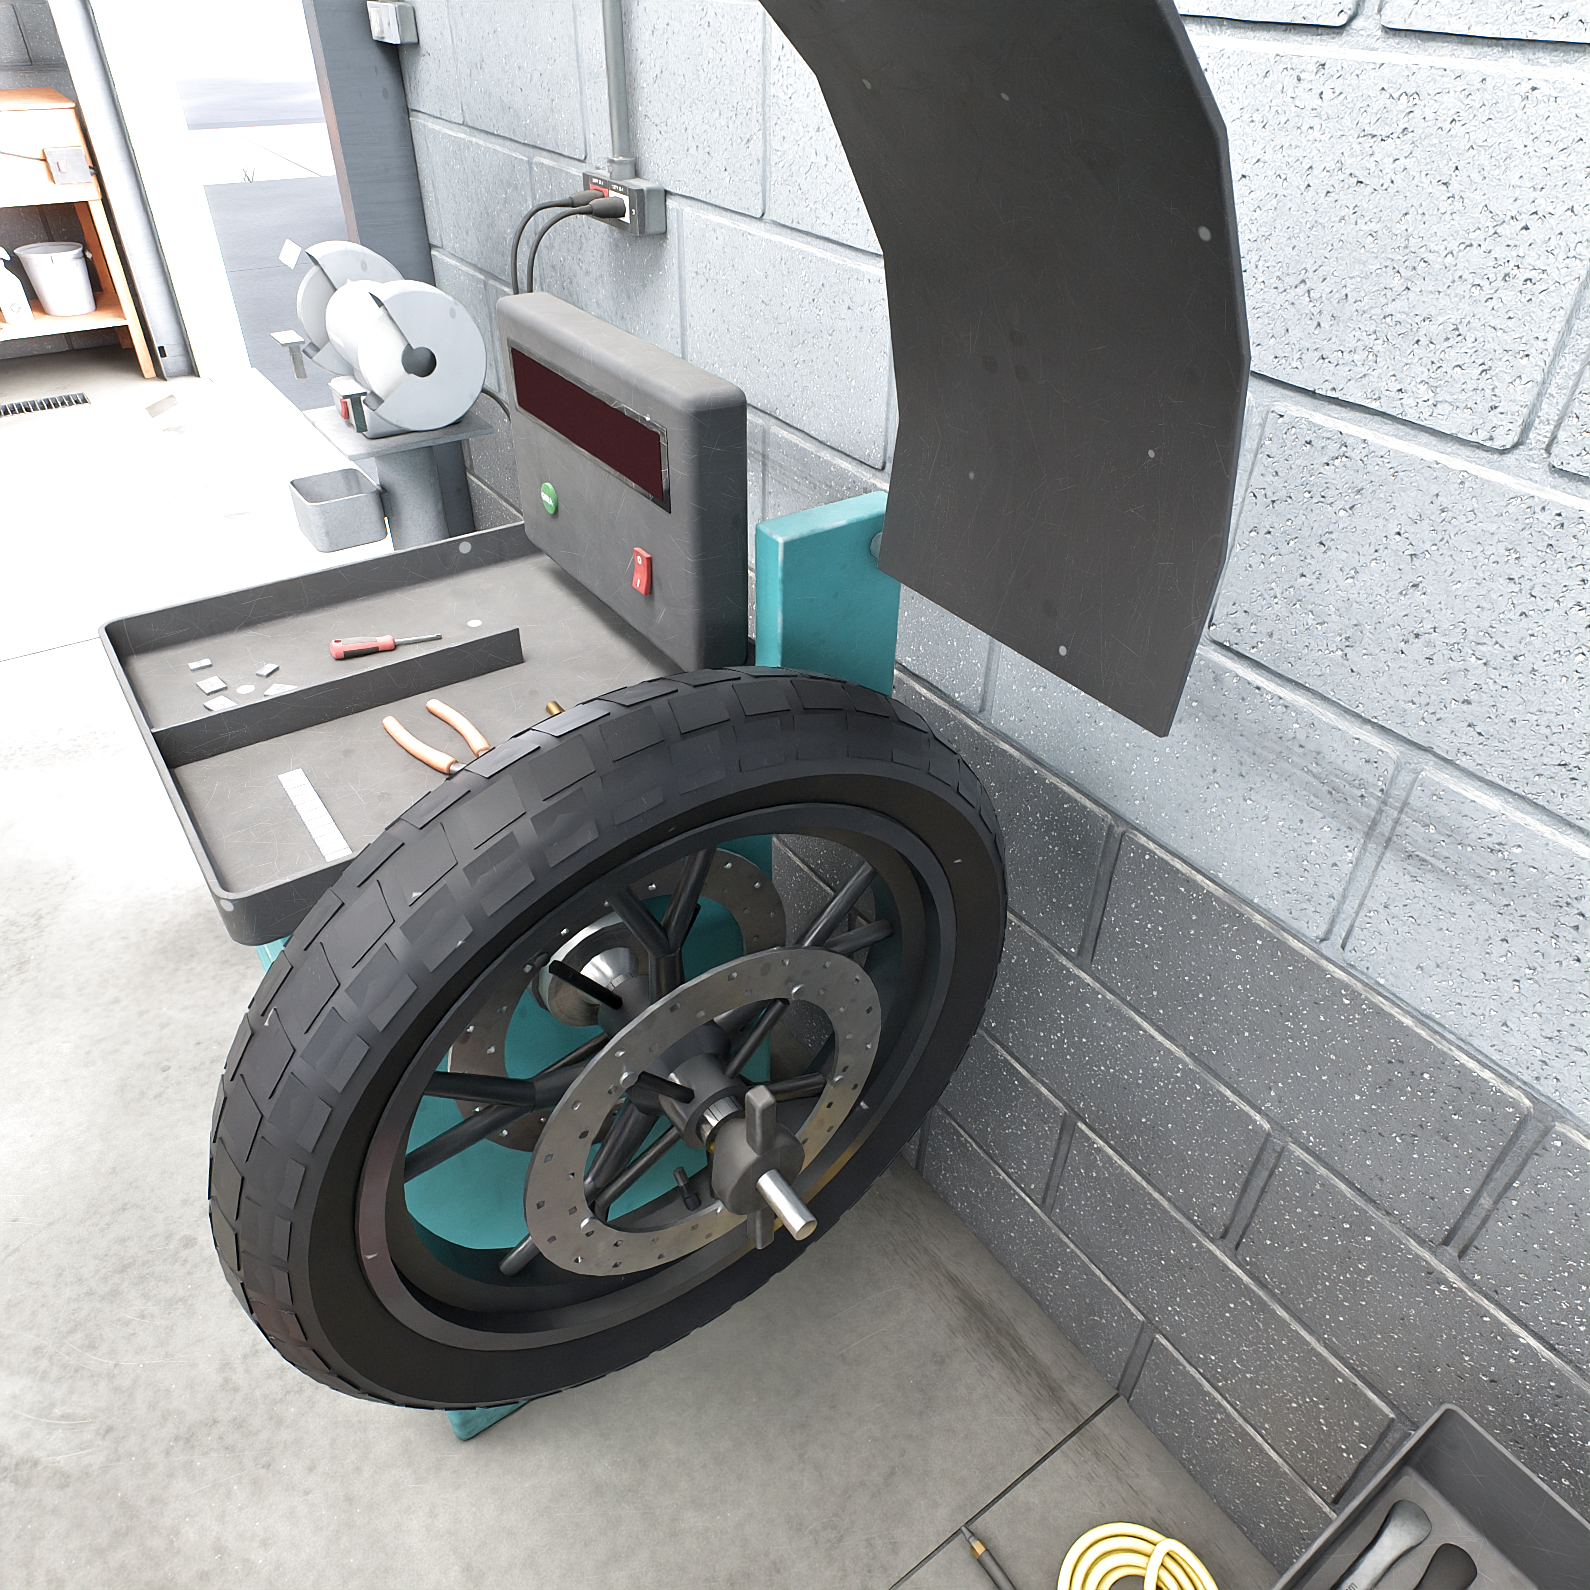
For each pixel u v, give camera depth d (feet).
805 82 3.469
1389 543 2.454
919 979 3.251
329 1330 2.342
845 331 3.712
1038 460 2.481
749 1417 4.452
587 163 4.726
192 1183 5.224
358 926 2.035
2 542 10.531
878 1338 4.715
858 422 3.818
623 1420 4.433
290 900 2.589
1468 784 2.504
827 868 5.064
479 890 2.028
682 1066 2.746
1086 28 1.578
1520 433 2.175
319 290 5.532
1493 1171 2.782
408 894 2.027
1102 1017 3.821
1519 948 2.524
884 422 3.708
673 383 2.861
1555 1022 2.513
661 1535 4.118
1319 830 2.854
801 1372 4.597
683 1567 4.038
